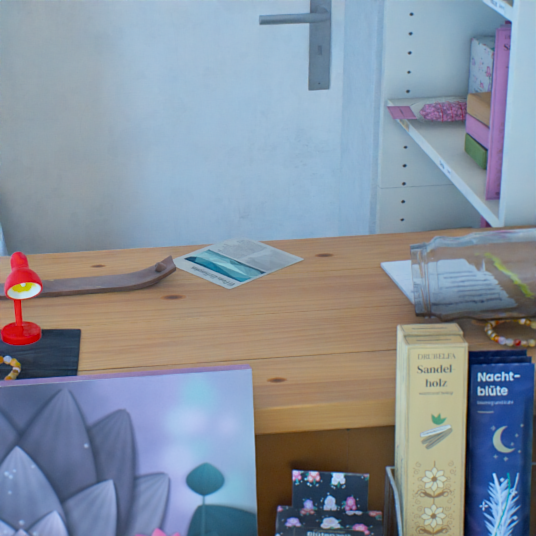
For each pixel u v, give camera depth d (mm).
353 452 1526
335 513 1436
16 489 1439
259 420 1480
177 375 1444
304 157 2919
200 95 2853
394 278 1752
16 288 1584
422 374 1375
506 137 1892
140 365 1565
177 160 2891
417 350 1370
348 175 2866
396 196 2519
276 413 1480
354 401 1487
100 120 2846
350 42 2796
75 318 1674
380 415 1494
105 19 2784
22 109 2822
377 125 2675
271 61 2847
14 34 2773
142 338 1624
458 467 1395
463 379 1377
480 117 2143
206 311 1686
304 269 1791
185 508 1459
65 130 2845
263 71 2852
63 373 1548
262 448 1512
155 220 2926
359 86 2747
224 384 1450
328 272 1781
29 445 1436
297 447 1516
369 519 1426
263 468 1520
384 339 1613
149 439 1448
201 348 1600
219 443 1456
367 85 2690
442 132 2293
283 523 1422
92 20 2781
